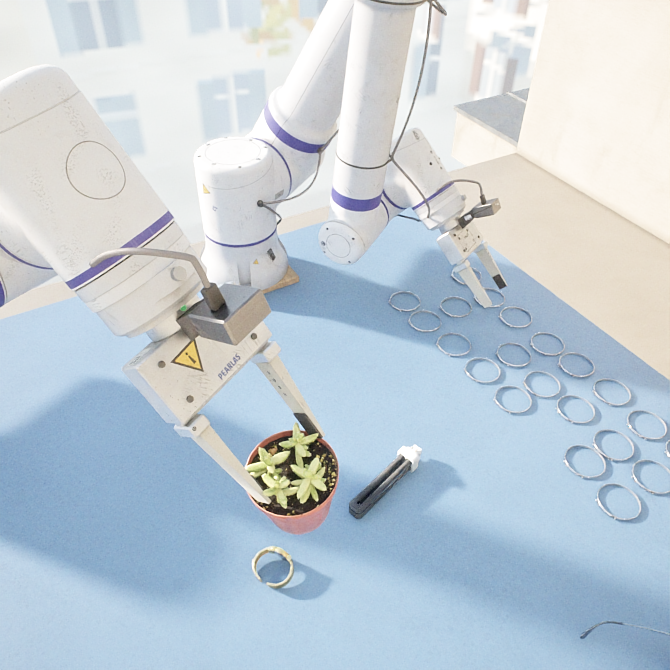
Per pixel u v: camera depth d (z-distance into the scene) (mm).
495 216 3139
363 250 1253
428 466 1071
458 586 915
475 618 881
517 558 949
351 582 918
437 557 948
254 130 1374
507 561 945
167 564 935
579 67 3097
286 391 597
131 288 477
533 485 1045
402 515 1001
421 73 1059
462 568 936
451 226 1300
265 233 1338
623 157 3043
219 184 1234
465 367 1241
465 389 1204
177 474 1053
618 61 2902
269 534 973
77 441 1101
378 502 1018
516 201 3250
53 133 441
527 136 3544
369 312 1370
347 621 876
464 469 1067
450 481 1049
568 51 3123
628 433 1130
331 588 911
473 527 986
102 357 1256
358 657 841
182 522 986
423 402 1178
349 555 949
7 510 998
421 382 1216
